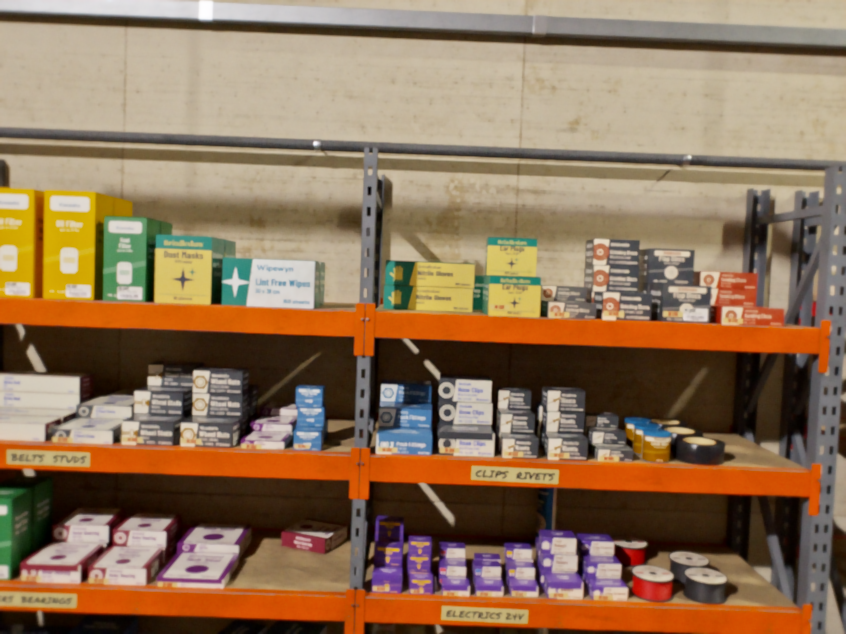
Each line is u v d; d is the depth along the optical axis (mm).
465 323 1907
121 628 2192
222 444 1948
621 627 1951
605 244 2061
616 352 2419
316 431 1998
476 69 2371
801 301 2098
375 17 2308
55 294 1928
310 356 2411
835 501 2450
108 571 1957
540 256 2401
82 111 2367
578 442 1954
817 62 2379
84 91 2364
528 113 2380
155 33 2357
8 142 2368
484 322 1908
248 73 2366
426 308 2078
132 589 1936
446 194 2388
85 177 2376
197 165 2377
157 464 1919
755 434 2390
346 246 2394
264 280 1930
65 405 2140
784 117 2387
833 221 1902
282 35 2361
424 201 2389
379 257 2394
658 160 2298
